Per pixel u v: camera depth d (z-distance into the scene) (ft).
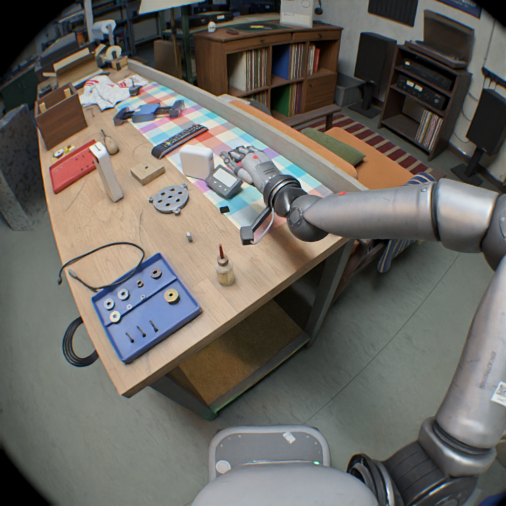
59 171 2.451
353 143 4.615
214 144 2.601
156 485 2.958
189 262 1.873
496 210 0.728
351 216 1.179
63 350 3.891
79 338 4.105
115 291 1.720
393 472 0.767
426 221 0.945
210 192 2.229
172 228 2.026
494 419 0.591
